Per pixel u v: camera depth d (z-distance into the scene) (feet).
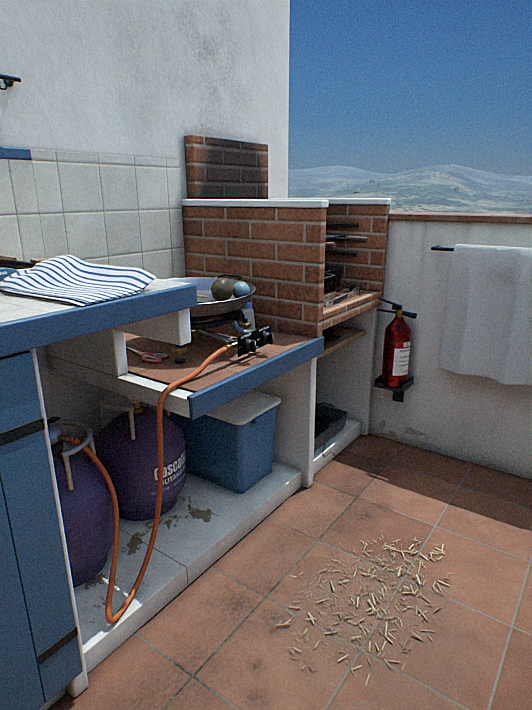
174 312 3.882
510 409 6.453
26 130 4.633
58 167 4.911
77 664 3.578
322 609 4.497
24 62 4.510
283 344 5.443
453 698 3.701
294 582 4.811
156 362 4.826
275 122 7.683
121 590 4.421
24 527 3.024
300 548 5.271
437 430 7.126
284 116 7.843
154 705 3.658
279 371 5.069
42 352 5.172
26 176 4.671
